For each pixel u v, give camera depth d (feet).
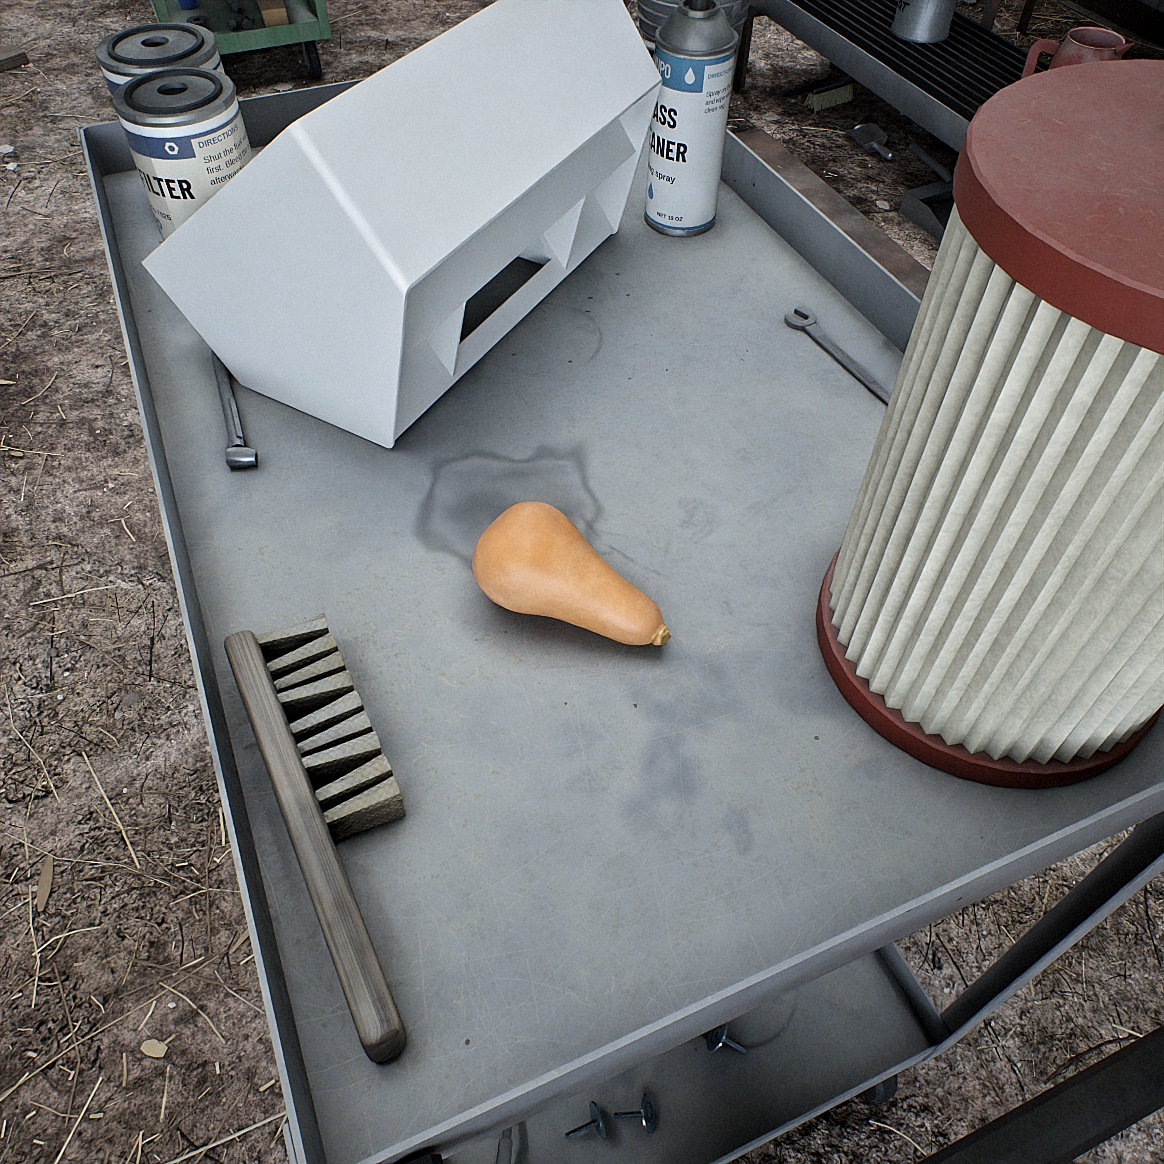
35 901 4.214
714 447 2.211
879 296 2.458
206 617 1.884
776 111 9.175
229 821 1.448
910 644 1.565
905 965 3.508
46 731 4.767
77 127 2.870
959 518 1.349
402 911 1.514
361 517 2.060
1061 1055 3.850
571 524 1.804
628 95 2.285
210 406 2.289
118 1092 3.739
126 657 5.057
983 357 1.197
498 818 1.617
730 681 1.797
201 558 1.982
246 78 9.548
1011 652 1.427
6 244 7.587
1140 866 2.232
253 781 1.657
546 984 1.445
